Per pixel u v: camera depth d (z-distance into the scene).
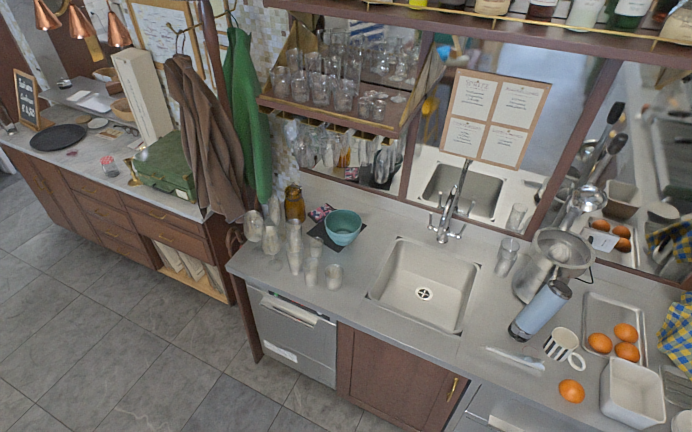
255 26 1.626
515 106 1.324
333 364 1.859
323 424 2.030
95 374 2.232
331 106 1.391
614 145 1.151
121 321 2.484
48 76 2.641
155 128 2.145
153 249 2.500
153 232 2.236
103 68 3.017
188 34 1.801
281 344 2.010
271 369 2.247
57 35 2.743
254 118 1.626
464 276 1.719
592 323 1.441
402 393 1.699
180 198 1.980
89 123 2.504
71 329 2.445
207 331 2.428
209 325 2.459
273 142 1.998
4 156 3.518
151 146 2.018
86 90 2.640
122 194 2.126
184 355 2.313
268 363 2.274
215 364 2.271
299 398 2.127
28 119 2.492
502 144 1.427
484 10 1.080
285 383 2.188
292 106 1.394
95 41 2.982
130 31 1.982
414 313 1.697
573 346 1.319
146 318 2.499
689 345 1.277
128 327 2.452
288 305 1.701
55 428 2.023
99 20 4.759
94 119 2.575
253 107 1.603
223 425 2.029
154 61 2.017
